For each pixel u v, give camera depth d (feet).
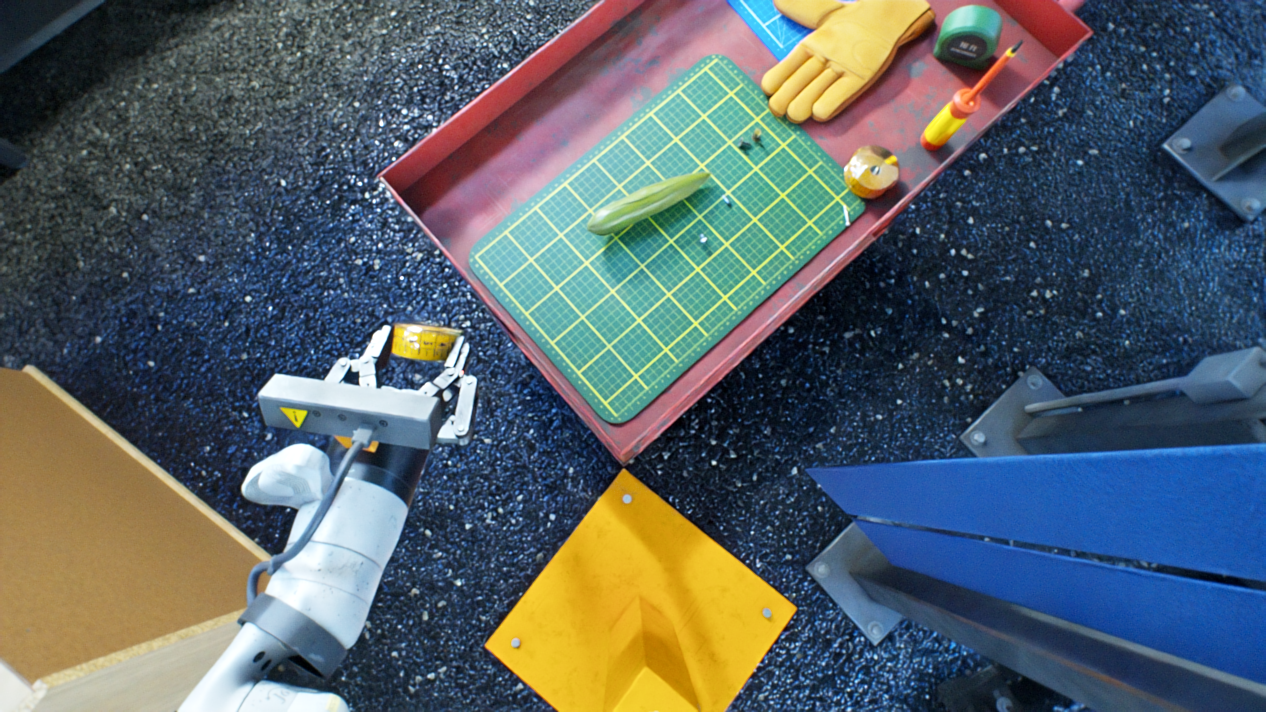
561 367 2.709
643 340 2.729
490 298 2.775
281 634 1.399
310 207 5.614
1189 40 5.888
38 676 2.775
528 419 5.265
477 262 2.796
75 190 5.651
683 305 2.757
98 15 5.974
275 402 1.551
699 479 5.171
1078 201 5.601
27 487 3.911
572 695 4.838
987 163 5.670
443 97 5.806
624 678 3.303
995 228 5.557
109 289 5.482
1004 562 2.707
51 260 5.532
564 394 4.778
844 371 5.330
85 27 5.951
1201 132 5.668
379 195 5.633
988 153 5.687
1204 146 5.643
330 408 1.543
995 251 5.519
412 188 2.871
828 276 4.940
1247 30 5.905
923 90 2.952
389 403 1.564
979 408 5.269
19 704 2.692
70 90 5.832
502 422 5.261
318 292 5.471
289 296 5.465
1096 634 2.518
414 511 5.132
